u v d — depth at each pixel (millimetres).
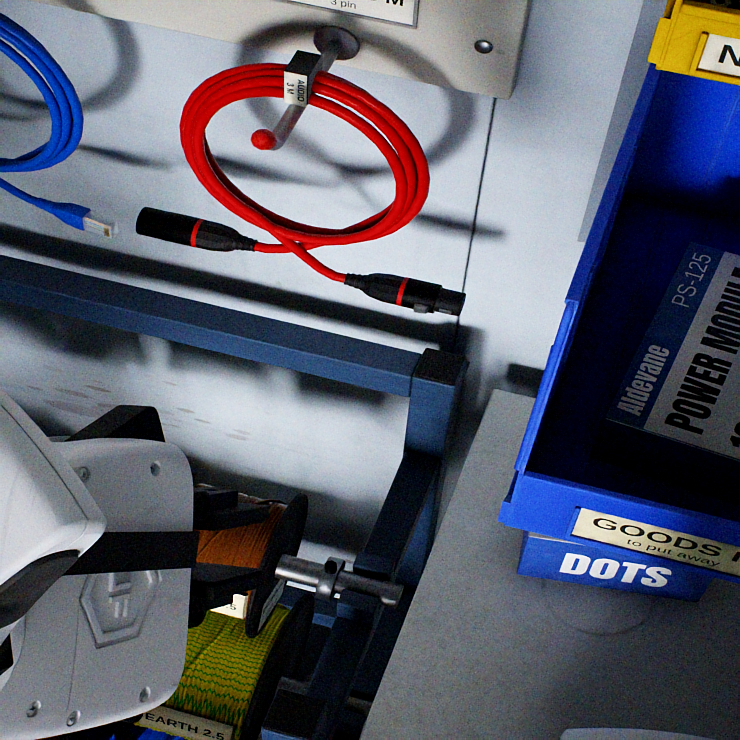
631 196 756
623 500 579
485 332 929
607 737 546
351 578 896
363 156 811
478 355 955
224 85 694
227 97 693
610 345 694
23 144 893
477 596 836
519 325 912
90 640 420
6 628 344
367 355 912
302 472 1183
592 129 741
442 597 834
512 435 908
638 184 749
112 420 472
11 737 397
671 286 664
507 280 874
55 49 806
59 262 1003
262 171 849
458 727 785
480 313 912
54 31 793
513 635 821
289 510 878
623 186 639
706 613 834
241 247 798
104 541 413
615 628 826
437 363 902
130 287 941
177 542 456
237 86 687
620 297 713
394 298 792
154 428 484
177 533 455
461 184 808
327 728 855
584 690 801
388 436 1088
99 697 428
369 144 801
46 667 403
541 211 809
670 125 705
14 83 843
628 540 610
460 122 764
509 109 745
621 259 728
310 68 667
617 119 725
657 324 650
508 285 878
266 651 1070
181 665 466
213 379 1088
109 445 438
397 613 1176
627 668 810
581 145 753
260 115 805
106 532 414
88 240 968
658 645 820
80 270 1005
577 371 684
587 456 653
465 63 707
